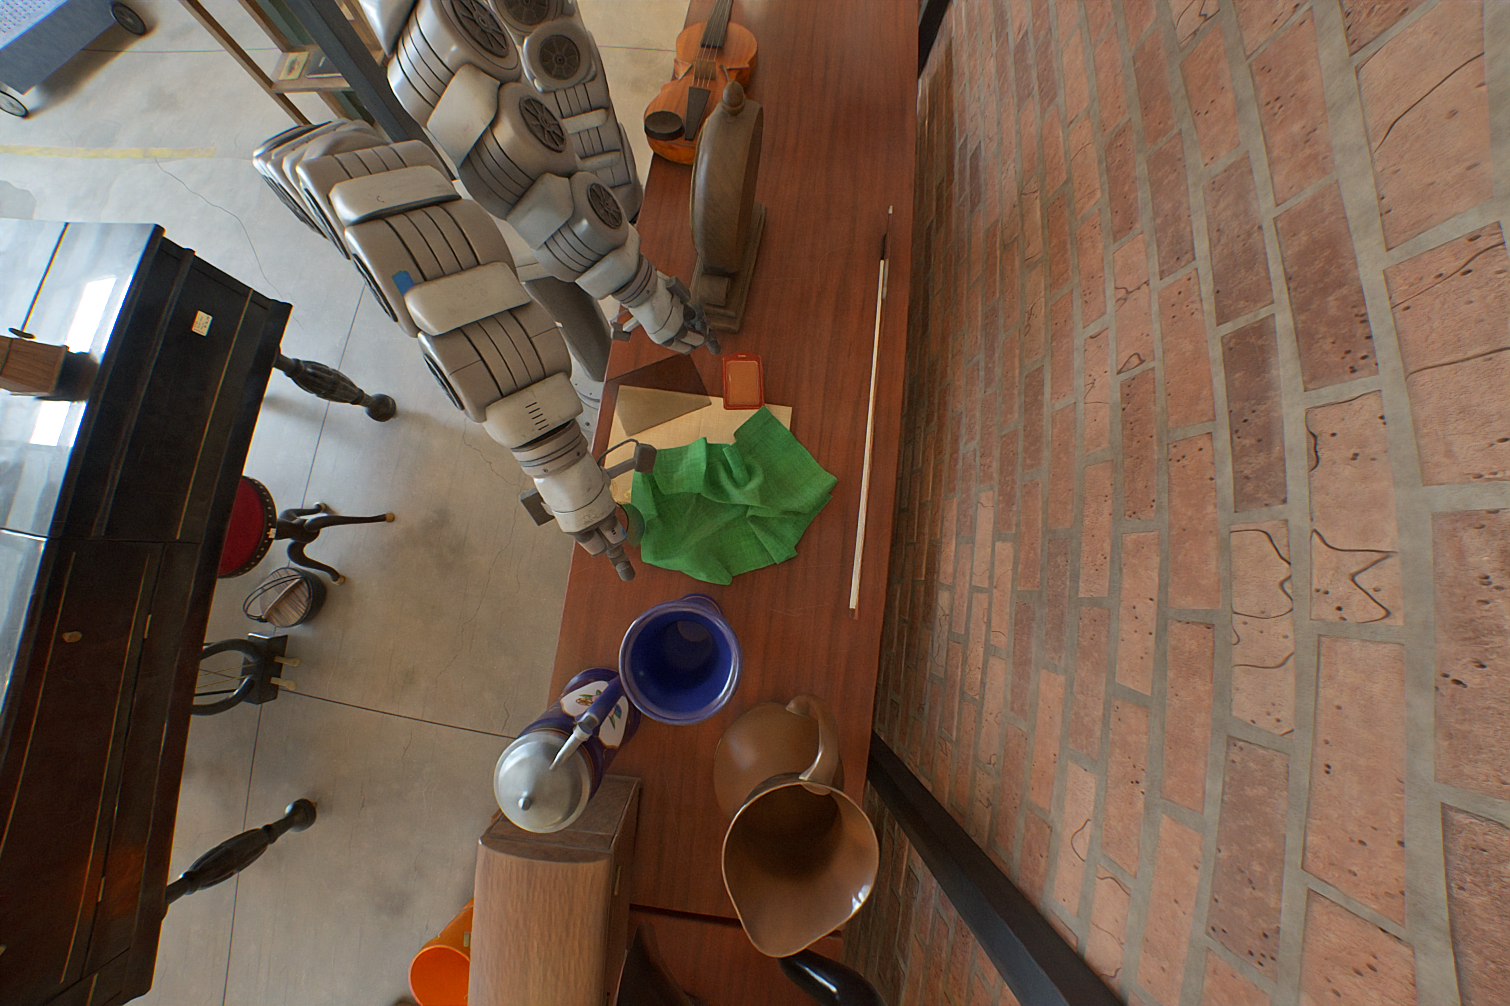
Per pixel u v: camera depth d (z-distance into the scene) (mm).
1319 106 215
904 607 748
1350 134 202
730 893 341
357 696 1500
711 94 655
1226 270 269
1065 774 360
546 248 369
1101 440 375
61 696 687
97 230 727
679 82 662
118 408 733
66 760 697
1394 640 173
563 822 376
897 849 628
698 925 552
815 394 648
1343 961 168
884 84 727
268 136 1825
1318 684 198
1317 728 195
